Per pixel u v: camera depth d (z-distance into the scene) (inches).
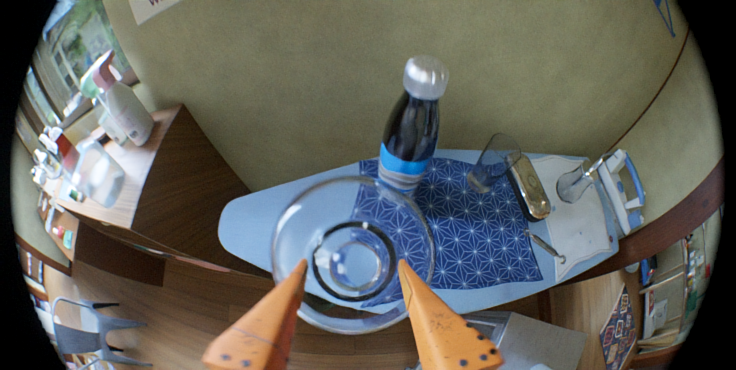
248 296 36.99
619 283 34.20
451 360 2.89
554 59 11.66
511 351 14.52
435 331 3.69
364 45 12.52
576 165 18.42
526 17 9.36
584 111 15.88
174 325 30.08
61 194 7.98
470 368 2.64
